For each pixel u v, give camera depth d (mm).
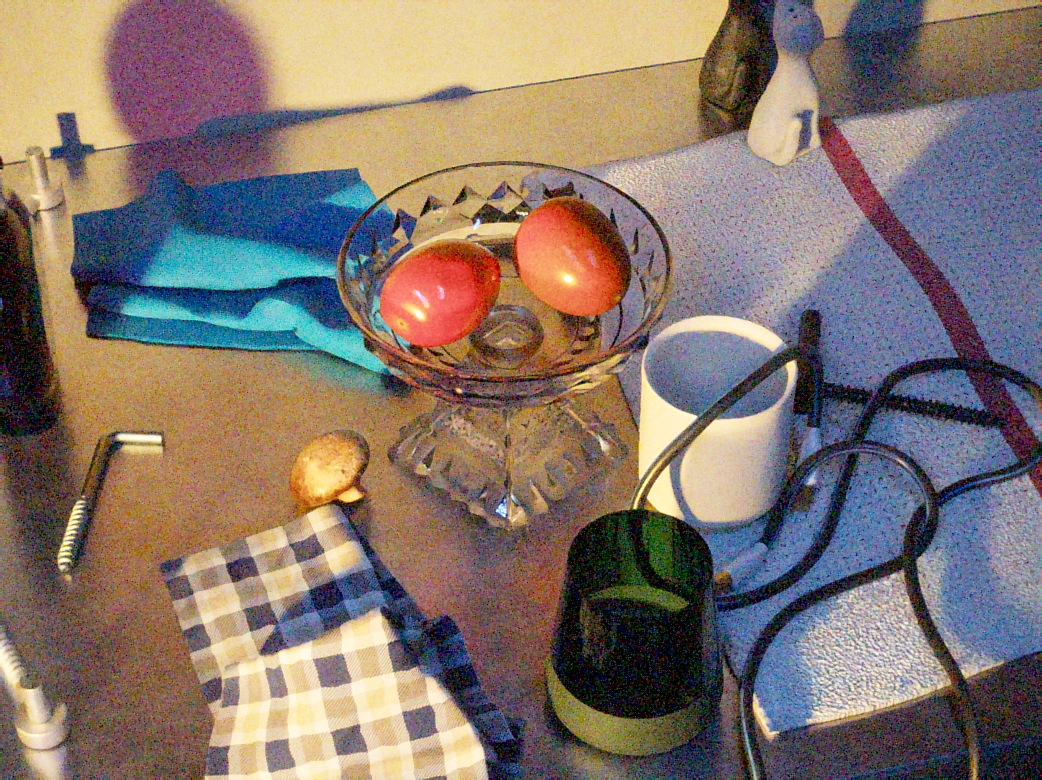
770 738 1011
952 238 1287
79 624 1065
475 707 1010
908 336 1221
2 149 1342
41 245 1288
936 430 1163
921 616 1051
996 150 1352
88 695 1032
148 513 1122
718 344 1098
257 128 1376
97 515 1121
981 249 1279
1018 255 1275
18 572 1091
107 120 1348
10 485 1137
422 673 984
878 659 1043
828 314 1235
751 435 1043
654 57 1426
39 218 1307
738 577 1066
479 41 1380
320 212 1281
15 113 1326
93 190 1328
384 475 1142
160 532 1112
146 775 997
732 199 1316
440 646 1039
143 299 1230
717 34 1370
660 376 1094
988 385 1190
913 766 1001
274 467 1147
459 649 1044
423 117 1385
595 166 1339
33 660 1048
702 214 1305
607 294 1052
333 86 1375
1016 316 1233
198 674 1040
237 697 1014
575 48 1404
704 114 1386
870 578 1076
